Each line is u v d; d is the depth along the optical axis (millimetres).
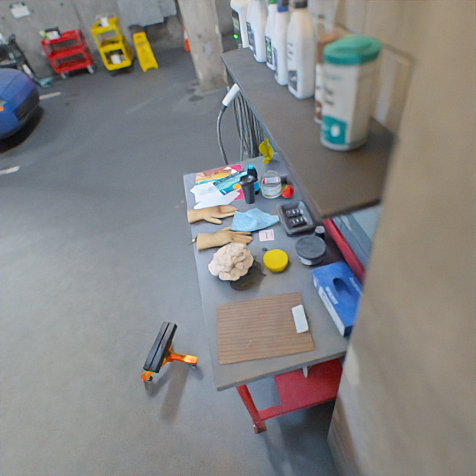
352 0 738
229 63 1246
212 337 1071
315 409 1643
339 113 641
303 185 635
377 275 478
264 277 1212
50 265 2740
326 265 1205
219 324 1098
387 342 508
